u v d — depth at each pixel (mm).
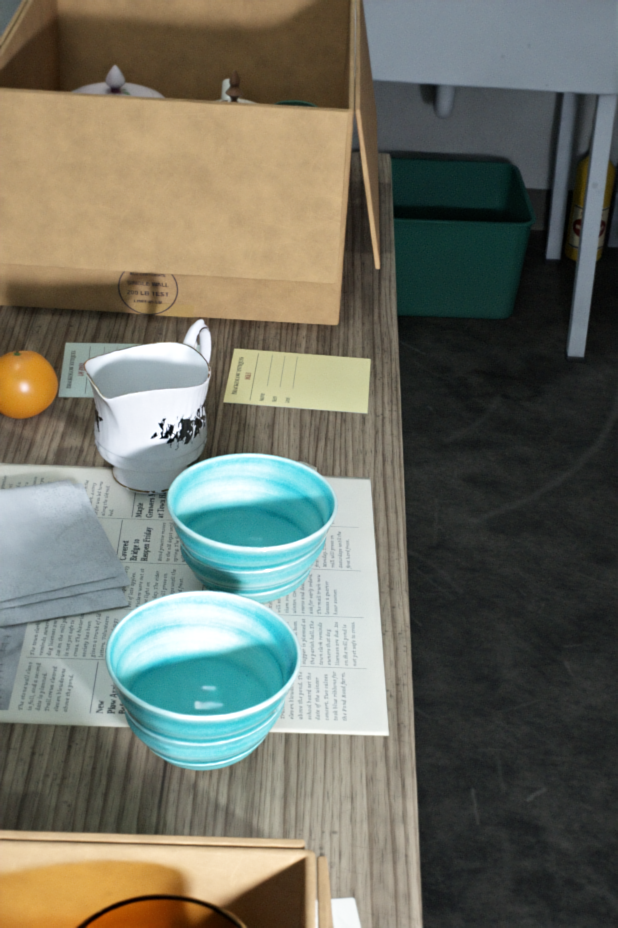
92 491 1122
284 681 885
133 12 1568
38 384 1173
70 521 1083
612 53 2744
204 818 867
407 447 2802
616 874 1993
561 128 3290
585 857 2014
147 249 1287
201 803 876
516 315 3245
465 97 3438
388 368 1293
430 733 2190
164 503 1114
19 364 1169
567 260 3476
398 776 902
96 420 1106
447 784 2110
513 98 3437
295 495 1044
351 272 1435
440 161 3336
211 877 642
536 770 2141
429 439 2828
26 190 1269
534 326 3209
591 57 2749
